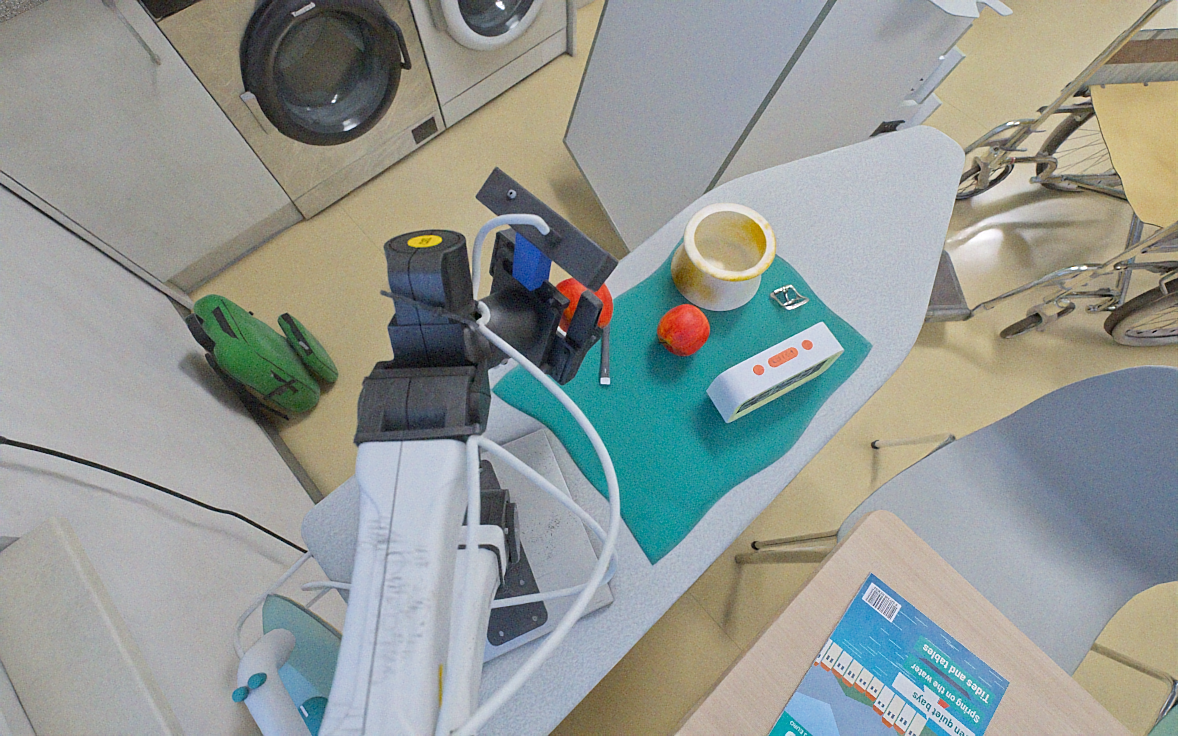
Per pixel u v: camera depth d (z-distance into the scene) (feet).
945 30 3.493
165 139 4.326
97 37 3.594
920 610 2.426
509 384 2.322
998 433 3.546
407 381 1.118
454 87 6.094
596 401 2.296
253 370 4.267
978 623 2.407
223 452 3.802
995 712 2.285
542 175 6.290
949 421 5.235
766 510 4.940
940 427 5.214
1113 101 4.500
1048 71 6.859
